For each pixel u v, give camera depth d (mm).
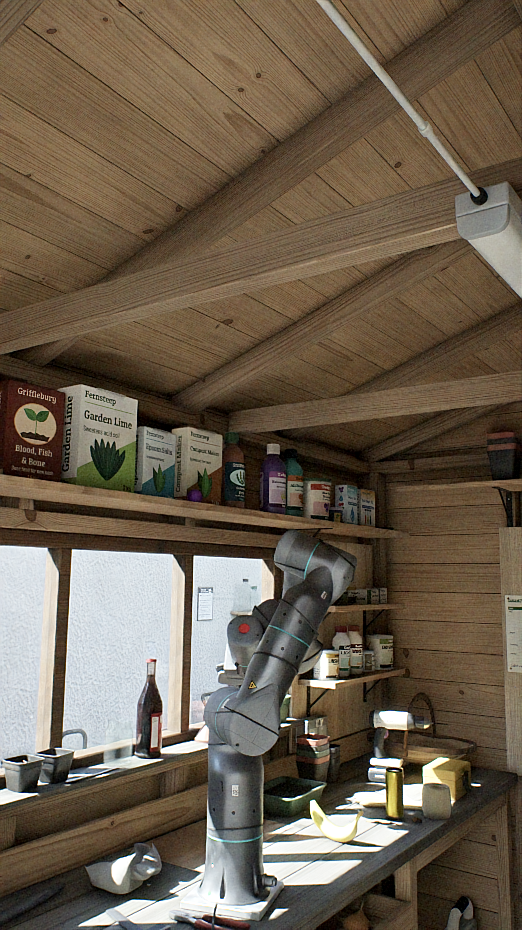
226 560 5393
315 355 2348
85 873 1766
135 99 1276
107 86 1238
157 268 1321
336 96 1386
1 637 3813
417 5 1248
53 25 1115
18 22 1021
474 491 2944
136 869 1668
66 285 1697
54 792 1694
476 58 1389
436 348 2512
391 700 3165
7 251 1542
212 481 2182
